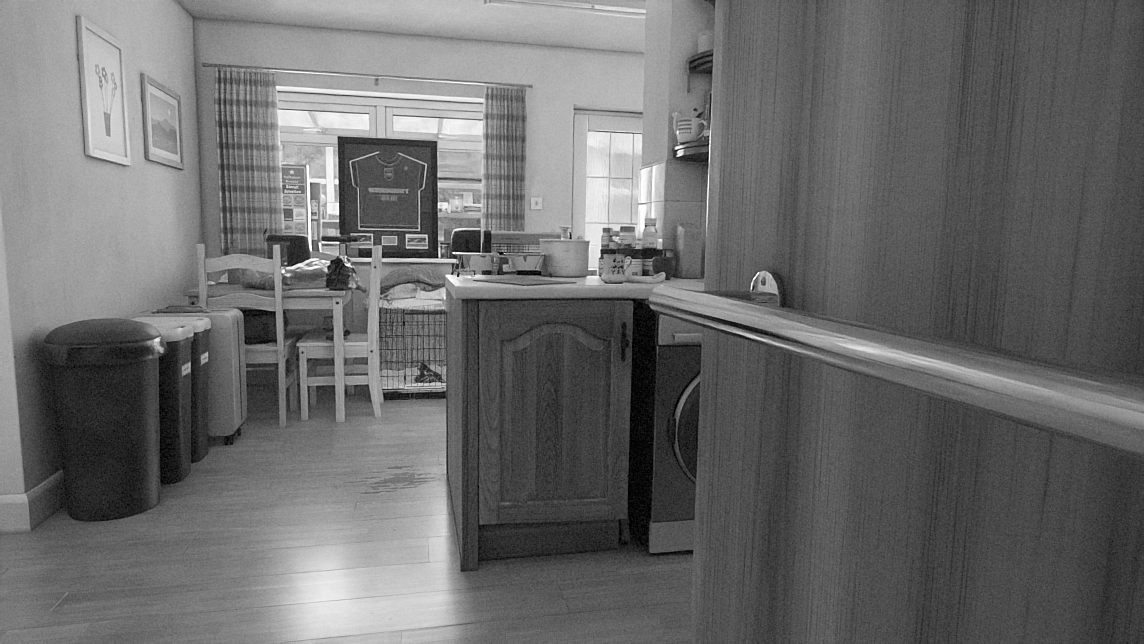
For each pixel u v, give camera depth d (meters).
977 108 0.240
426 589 2.139
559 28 4.726
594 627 1.945
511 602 2.071
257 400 4.544
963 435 0.248
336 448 3.544
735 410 0.422
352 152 5.095
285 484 3.020
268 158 4.719
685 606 2.066
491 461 2.227
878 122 0.291
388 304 4.505
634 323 2.518
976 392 0.161
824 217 0.329
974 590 0.244
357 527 2.586
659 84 2.932
